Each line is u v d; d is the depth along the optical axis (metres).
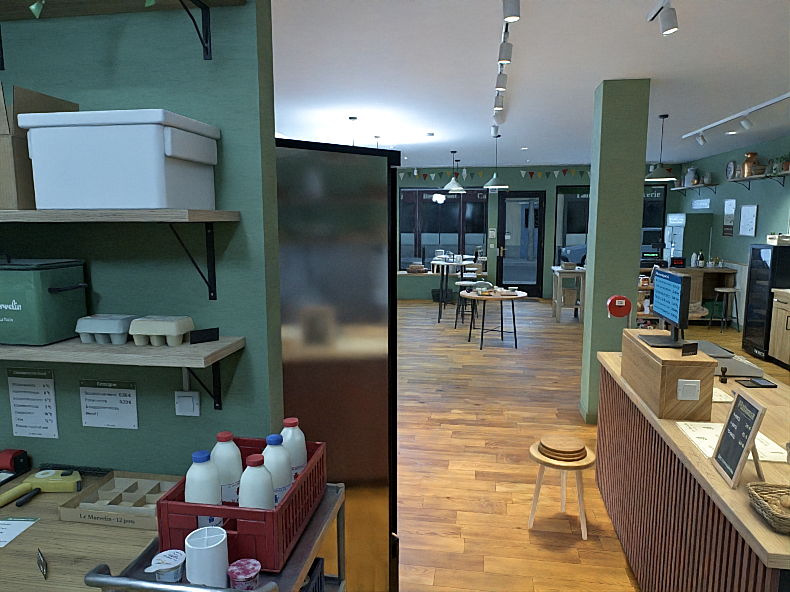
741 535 1.507
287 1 2.753
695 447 1.992
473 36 3.293
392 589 2.465
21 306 1.558
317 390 2.077
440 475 3.782
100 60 1.657
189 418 1.773
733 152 8.944
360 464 2.260
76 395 1.828
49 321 1.583
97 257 1.747
